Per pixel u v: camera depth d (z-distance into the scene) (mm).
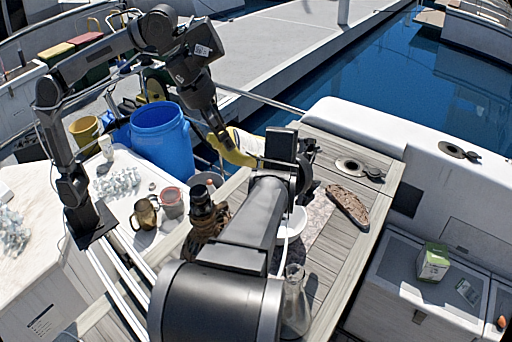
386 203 864
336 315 613
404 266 1069
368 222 790
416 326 1025
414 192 1308
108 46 501
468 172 915
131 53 2981
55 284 790
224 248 218
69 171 666
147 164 1592
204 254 207
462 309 894
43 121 576
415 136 1065
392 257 1107
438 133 1080
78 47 3245
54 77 517
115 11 3856
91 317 606
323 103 1274
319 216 834
